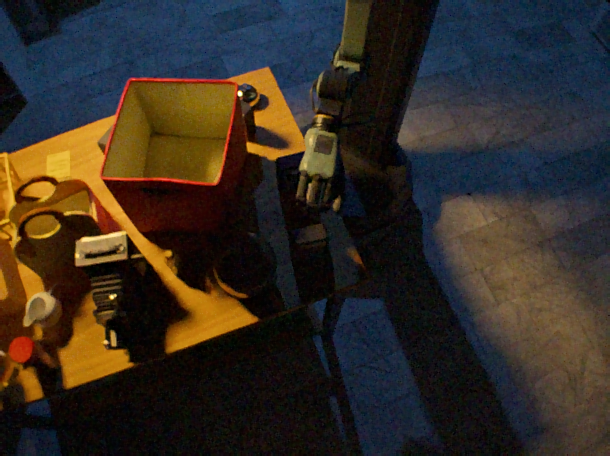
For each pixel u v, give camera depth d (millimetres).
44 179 1022
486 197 2200
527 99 2456
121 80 2458
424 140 2322
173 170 1249
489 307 1983
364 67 1292
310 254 1167
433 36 2626
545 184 2238
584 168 2284
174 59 2518
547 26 2715
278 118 1378
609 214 2180
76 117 2356
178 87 1090
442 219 2148
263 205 1262
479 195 2203
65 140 1342
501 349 1910
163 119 1207
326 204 996
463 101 2432
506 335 1934
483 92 2463
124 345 1102
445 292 2008
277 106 1396
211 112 1173
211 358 1671
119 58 2525
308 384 1848
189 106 1156
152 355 1098
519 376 1864
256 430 1772
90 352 1095
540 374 1866
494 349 1910
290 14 2673
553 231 2135
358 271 1193
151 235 1222
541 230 2135
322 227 1107
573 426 1776
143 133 1197
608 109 2456
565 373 1867
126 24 2640
